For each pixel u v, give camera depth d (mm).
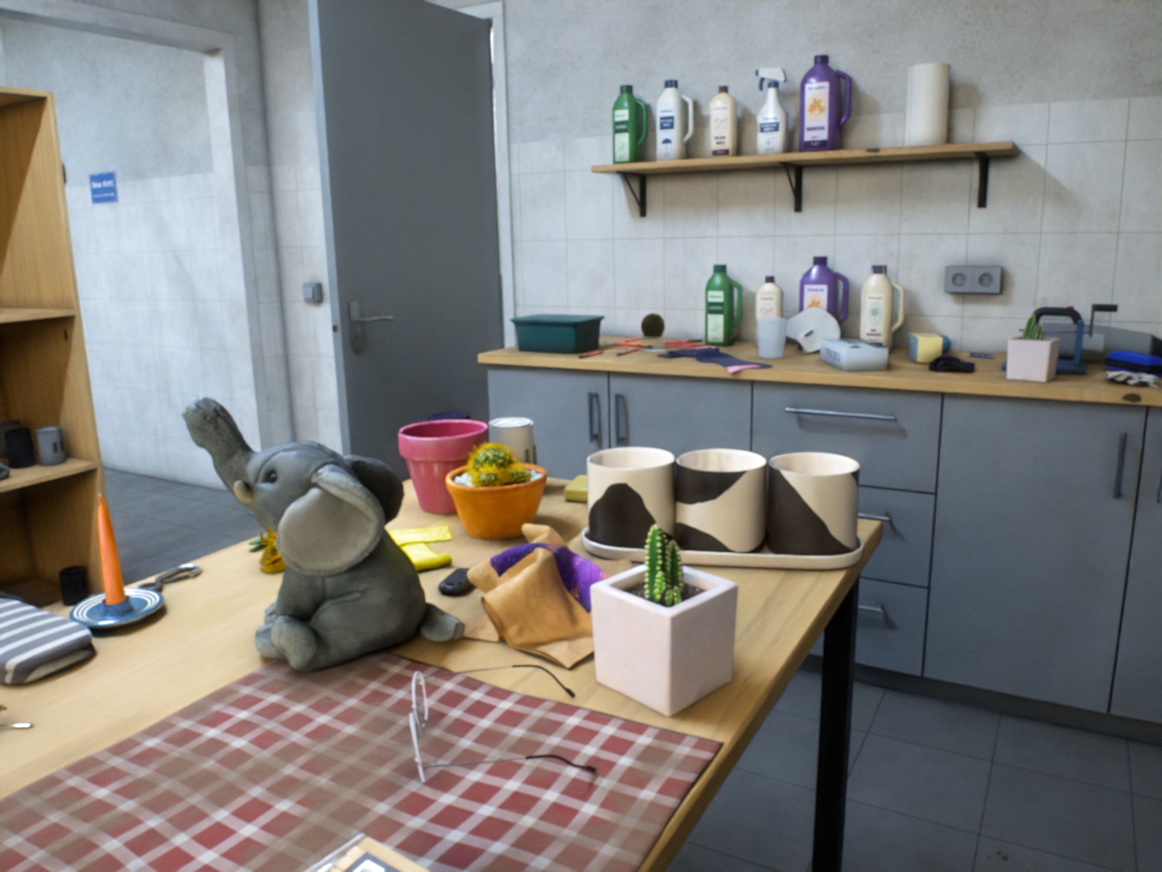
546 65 3176
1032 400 2073
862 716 2308
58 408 2863
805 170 2799
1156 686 2057
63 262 2685
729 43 2835
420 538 1236
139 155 4406
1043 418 2068
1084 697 2144
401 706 795
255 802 658
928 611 2299
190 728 761
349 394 2826
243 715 783
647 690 782
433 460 1310
